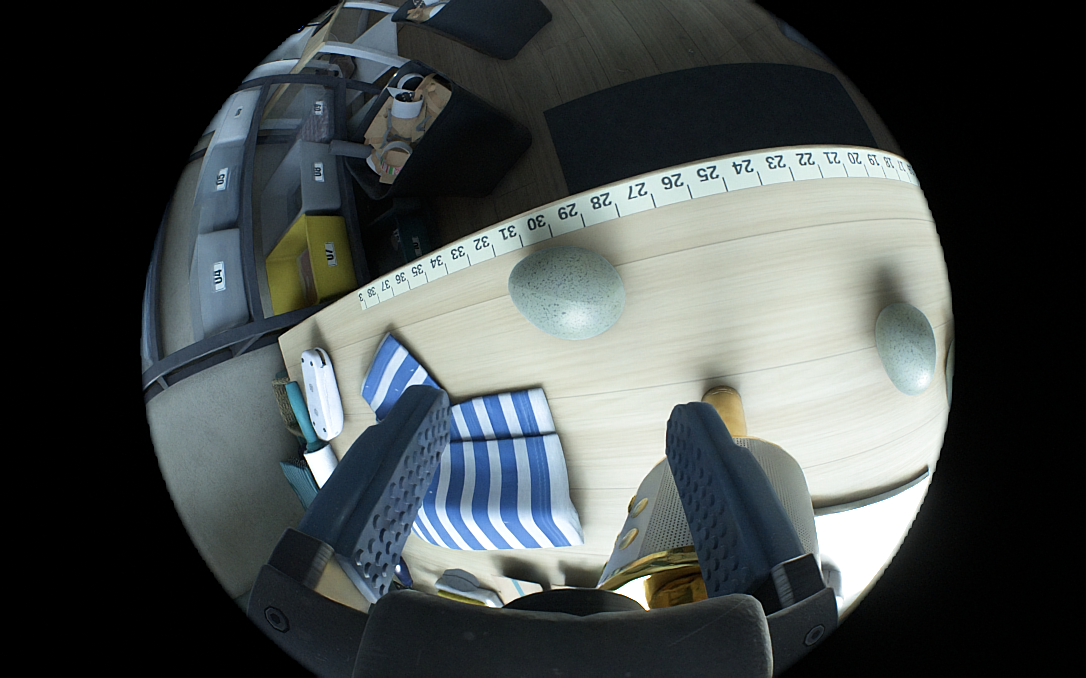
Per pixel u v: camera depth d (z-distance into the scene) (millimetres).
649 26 770
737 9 544
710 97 801
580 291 193
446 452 328
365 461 59
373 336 361
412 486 68
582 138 1016
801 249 180
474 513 290
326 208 885
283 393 805
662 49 797
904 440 156
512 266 269
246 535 656
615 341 252
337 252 842
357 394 406
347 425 442
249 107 457
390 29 841
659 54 810
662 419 252
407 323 332
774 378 209
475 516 290
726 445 69
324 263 800
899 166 102
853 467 188
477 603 399
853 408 183
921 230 110
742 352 215
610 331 251
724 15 604
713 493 61
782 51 575
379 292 339
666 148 922
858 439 184
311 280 996
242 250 564
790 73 613
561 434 292
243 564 572
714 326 219
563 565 341
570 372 273
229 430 738
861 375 176
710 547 55
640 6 735
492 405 307
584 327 204
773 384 210
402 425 72
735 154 181
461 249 284
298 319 698
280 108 871
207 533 470
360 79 965
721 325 217
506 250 267
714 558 53
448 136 765
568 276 194
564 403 283
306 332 432
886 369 142
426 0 544
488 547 314
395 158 774
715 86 777
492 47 882
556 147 1059
